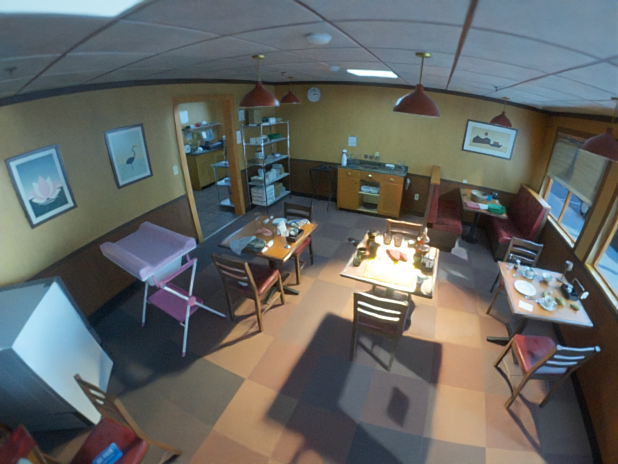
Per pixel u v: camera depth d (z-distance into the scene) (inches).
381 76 117.78
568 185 112.47
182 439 54.70
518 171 160.02
